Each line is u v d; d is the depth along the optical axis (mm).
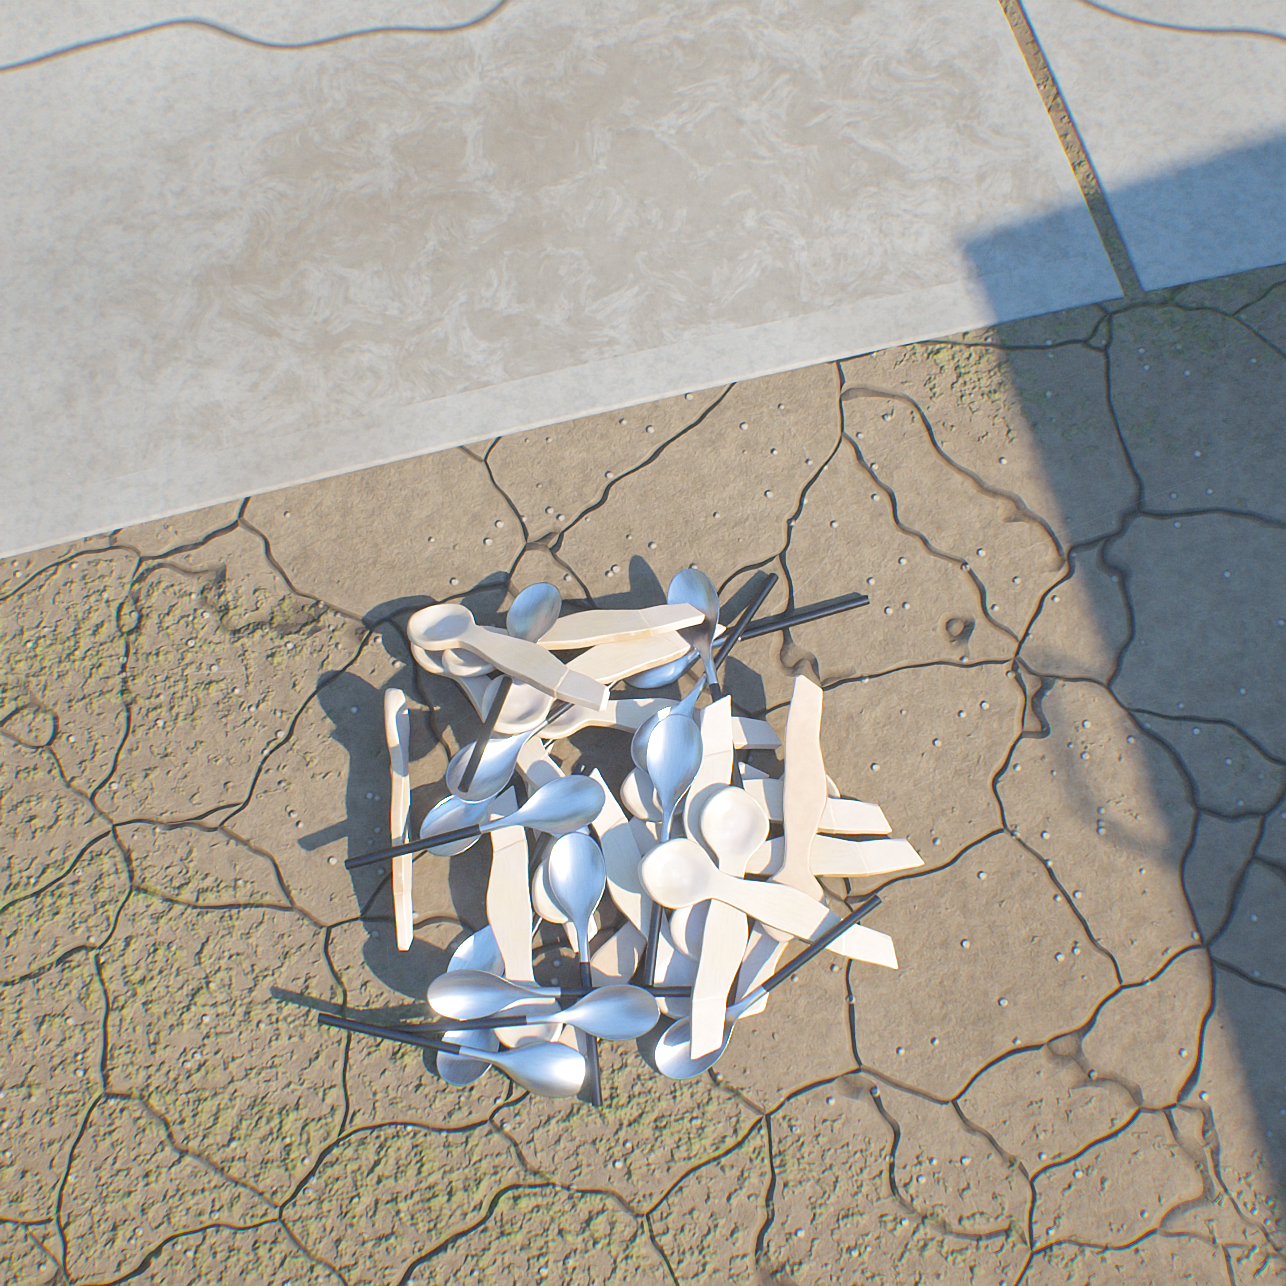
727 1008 985
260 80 1232
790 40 1221
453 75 1224
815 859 1012
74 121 1229
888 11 1227
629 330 1146
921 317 1140
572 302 1155
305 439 1130
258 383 1146
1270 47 1207
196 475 1125
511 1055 980
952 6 1227
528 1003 993
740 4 1235
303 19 1249
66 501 1123
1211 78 1199
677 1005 992
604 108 1208
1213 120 1186
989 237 1158
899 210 1168
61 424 1143
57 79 1244
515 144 1201
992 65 1207
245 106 1224
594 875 1009
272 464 1125
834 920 991
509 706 1030
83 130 1226
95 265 1185
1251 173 1170
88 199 1204
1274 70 1200
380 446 1125
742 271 1157
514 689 1035
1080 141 1186
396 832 1018
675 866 992
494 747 1018
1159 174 1172
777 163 1185
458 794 998
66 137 1225
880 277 1151
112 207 1201
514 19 1239
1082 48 1211
